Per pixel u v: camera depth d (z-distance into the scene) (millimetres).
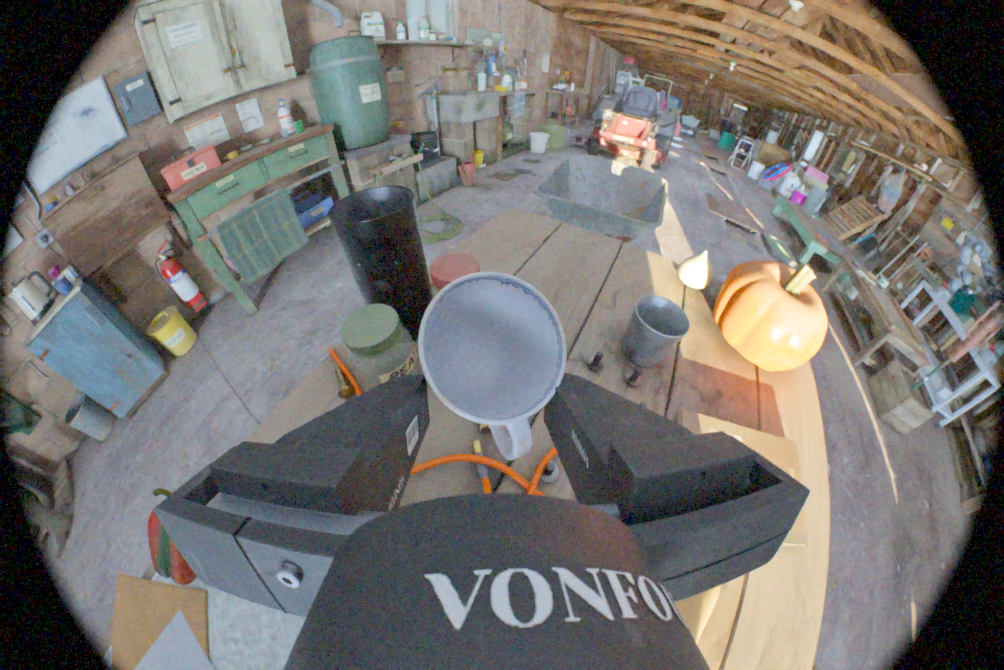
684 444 57
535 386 128
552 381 117
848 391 1233
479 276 111
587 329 436
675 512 51
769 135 6400
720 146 7233
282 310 1544
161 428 973
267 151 1154
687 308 479
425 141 2290
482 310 147
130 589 130
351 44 1177
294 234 1506
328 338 1409
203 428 1018
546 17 3171
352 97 1419
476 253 561
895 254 2170
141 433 928
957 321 781
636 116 3535
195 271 1381
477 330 161
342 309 1551
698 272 475
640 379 369
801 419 330
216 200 1042
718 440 57
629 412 89
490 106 2667
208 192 984
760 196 3784
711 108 10006
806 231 2211
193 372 1215
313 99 1550
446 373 153
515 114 2971
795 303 305
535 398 118
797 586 186
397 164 1784
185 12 439
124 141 632
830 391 1239
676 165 4126
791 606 173
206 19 551
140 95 562
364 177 1800
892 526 645
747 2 1249
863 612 450
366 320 284
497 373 162
